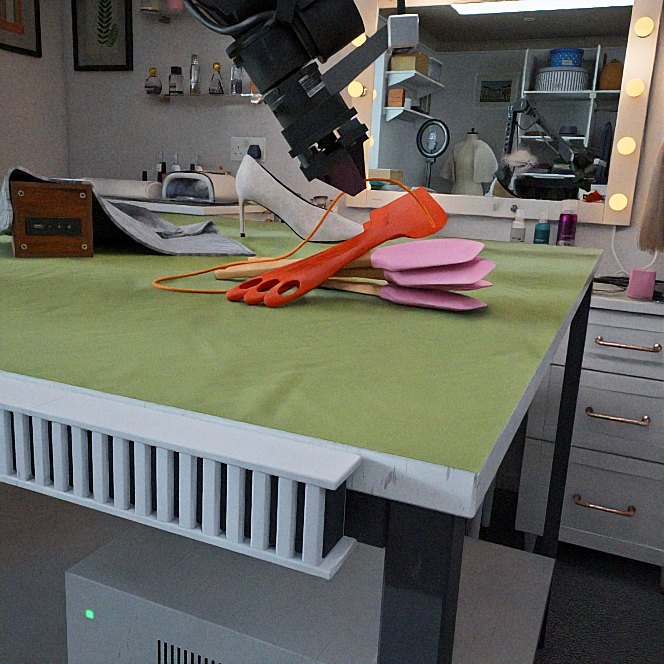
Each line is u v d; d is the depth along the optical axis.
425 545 0.303
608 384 1.651
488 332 0.538
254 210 2.311
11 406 0.335
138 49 2.582
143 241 0.888
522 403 0.391
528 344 0.504
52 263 0.782
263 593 0.871
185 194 2.289
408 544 0.306
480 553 1.458
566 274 0.923
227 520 0.295
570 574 1.806
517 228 2.028
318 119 0.600
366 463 0.296
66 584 0.900
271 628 0.805
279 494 0.281
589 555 1.905
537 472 1.764
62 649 1.110
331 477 0.272
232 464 0.287
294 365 0.417
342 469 0.280
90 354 0.419
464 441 0.309
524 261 1.055
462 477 0.279
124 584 0.875
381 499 0.308
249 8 0.614
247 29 0.653
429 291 0.637
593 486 1.714
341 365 0.423
